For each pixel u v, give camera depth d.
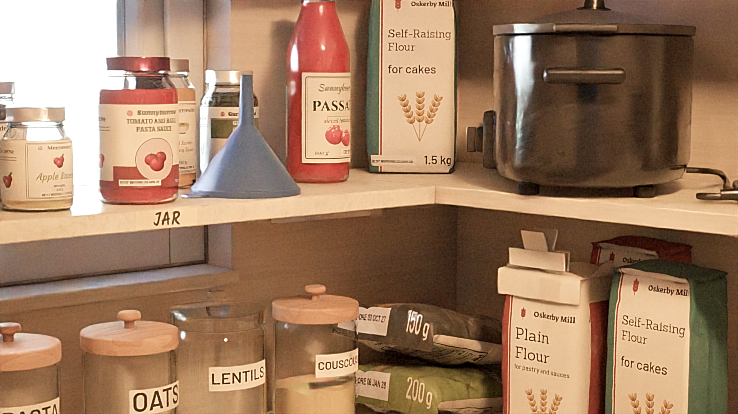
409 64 1.674
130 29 1.617
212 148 1.524
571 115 1.368
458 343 1.620
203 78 1.666
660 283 1.384
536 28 1.378
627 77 1.360
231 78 1.518
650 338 1.388
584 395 1.475
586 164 1.369
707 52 1.608
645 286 1.397
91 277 1.575
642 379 1.399
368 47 1.682
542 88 1.380
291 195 1.400
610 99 1.360
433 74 1.675
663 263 1.425
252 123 1.417
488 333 1.658
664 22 1.649
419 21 1.670
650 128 1.376
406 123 1.680
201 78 1.665
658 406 1.385
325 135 1.540
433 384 1.595
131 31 1.617
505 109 1.430
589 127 1.365
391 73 1.676
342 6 1.745
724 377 1.396
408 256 1.864
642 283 1.401
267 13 1.663
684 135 1.427
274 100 1.682
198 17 1.654
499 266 1.873
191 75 1.654
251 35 1.649
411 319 1.611
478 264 1.902
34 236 1.191
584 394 1.475
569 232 1.779
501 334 1.674
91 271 1.581
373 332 1.657
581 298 1.464
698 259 1.637
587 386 1.476
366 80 1.784
